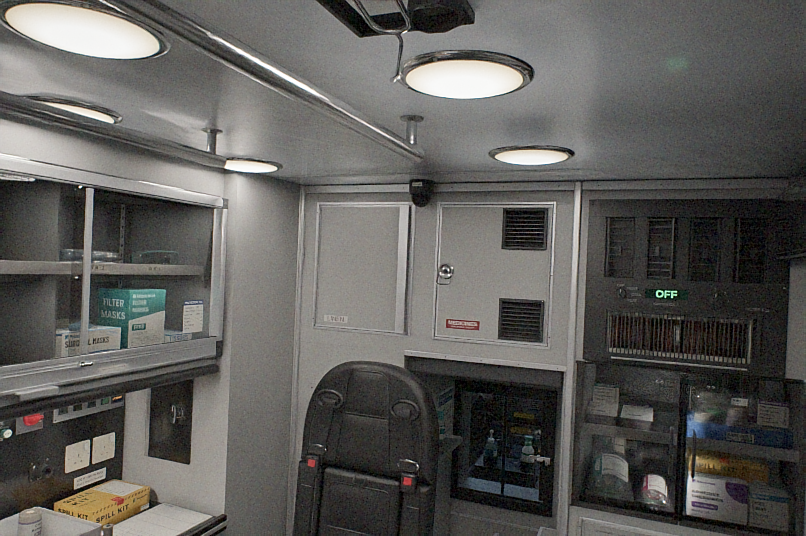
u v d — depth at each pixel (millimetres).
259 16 721
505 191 1968
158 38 783
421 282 2078
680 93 951
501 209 1973
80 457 1897
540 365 1912
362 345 2163
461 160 1611
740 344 1732
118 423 2043
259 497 2081
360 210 2174
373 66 884
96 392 1473
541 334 1910
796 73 839
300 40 793
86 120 1039
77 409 1878
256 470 2058
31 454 1751
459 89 916
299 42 800
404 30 646
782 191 1613
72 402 1410
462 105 1073
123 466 2070
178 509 1927
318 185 2245
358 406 1953
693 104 1008
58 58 907
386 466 1896
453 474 2707
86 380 1466
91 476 1949
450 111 1117
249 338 1989
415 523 1830
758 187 1682
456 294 2030
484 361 1982
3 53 895
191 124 1315
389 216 2129
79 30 743
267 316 2081
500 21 706
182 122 1299
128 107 1188
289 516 2260
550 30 726
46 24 731
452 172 1810
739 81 882
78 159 1420
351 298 2184
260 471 2080
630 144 1331
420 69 858
